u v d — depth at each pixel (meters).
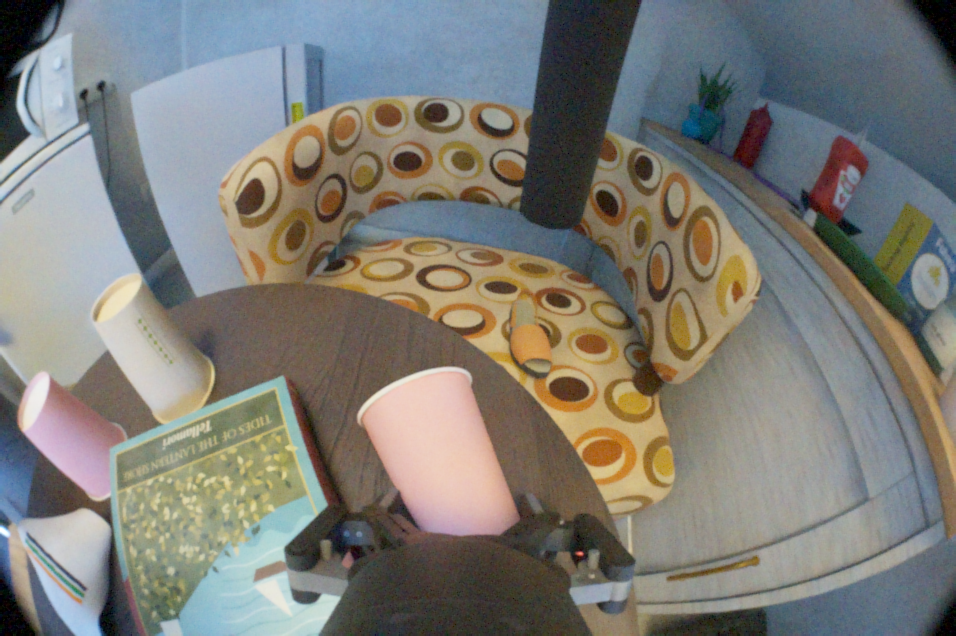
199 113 0.411
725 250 0.303
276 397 0.214
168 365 0.186
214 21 0.568
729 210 0.449
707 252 0.326
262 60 0.403
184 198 0.525
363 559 0.096
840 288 0.209
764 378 0.342
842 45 0.188
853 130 0.368
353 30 0.719
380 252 0.636
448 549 0.070
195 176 0.506
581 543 0.137
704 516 0.381
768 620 0.343
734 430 0.379
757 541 0.261
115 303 0.145
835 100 0.363
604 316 0.596
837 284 0.213
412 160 0.594
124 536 0.099
